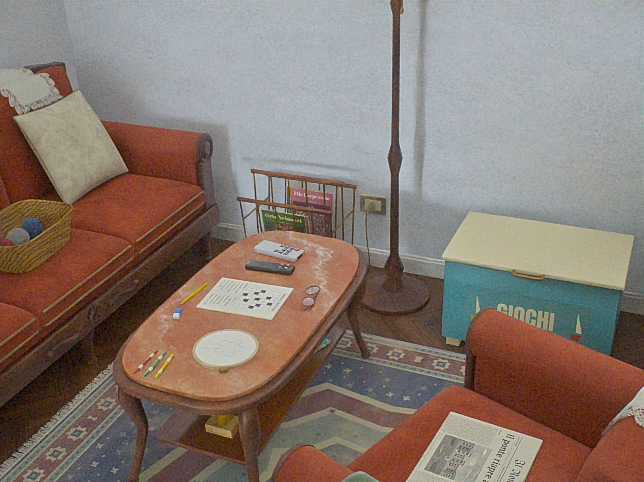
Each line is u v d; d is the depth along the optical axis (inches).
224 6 133.86
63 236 116.22
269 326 95.63
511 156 125.57
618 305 108.44
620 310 129.05
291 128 138.91
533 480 73.25
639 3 109.16
